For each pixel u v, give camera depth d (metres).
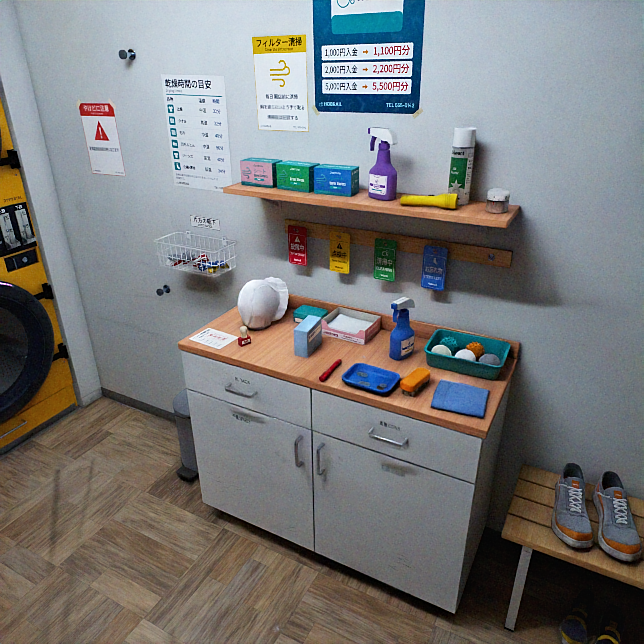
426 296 1.873
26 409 2.714
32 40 2.282
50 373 2.788
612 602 1.916
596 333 1.647
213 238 2.231
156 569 2.056
